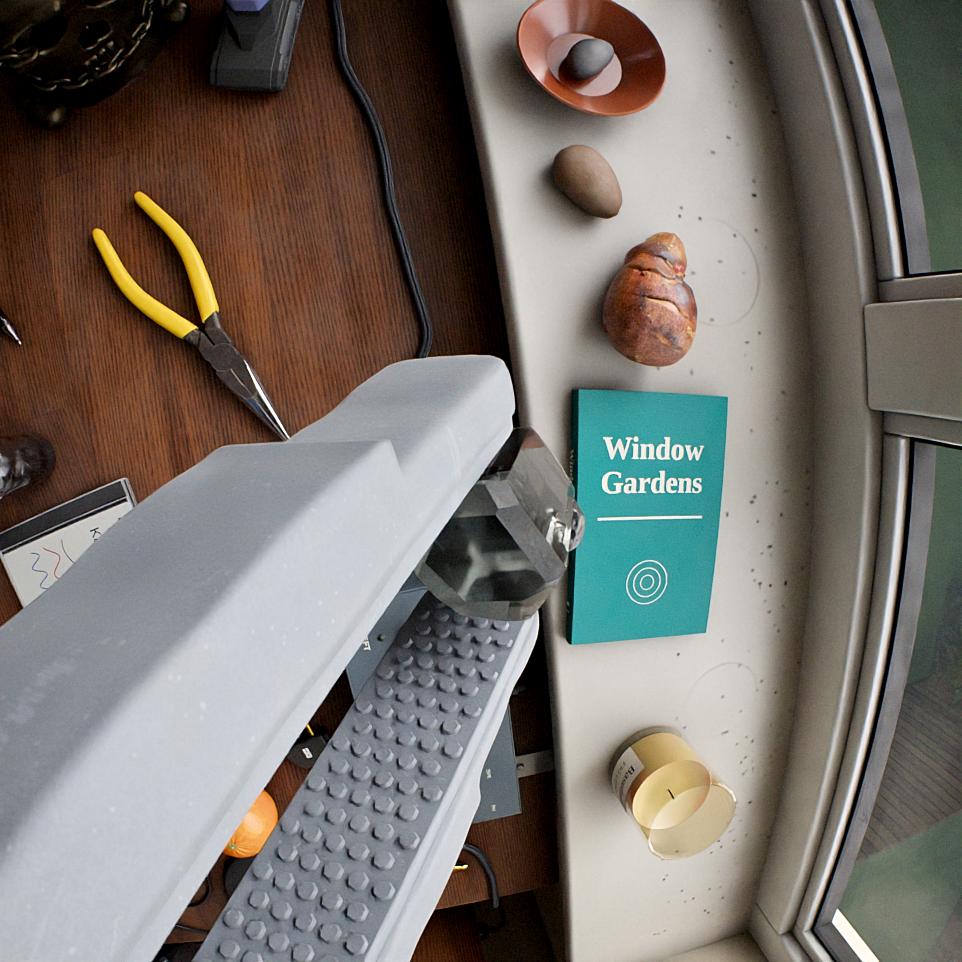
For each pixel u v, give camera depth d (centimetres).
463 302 35.5
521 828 53.1
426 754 9.1
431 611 11.7
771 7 20.9
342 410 7.9
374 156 30.8
